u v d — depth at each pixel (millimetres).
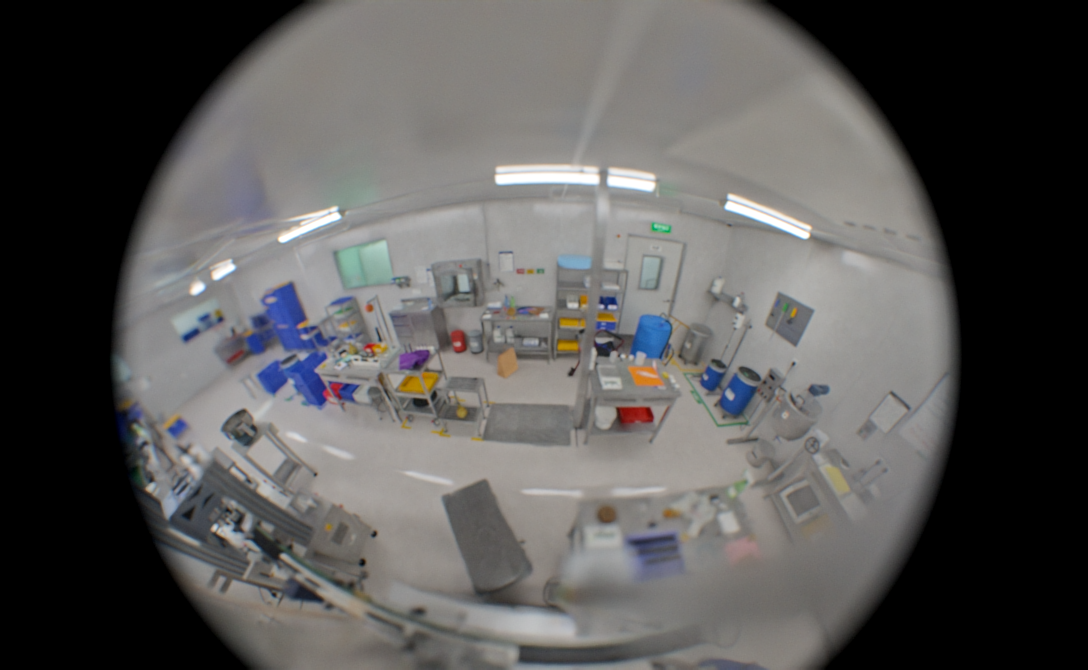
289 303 3460
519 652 467
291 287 3449
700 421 2463
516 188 1906
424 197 1822
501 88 338
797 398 1318
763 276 2101
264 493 904
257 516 528
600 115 465
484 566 1087
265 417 2253
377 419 2538
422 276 3463
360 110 292
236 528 436
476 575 1032
